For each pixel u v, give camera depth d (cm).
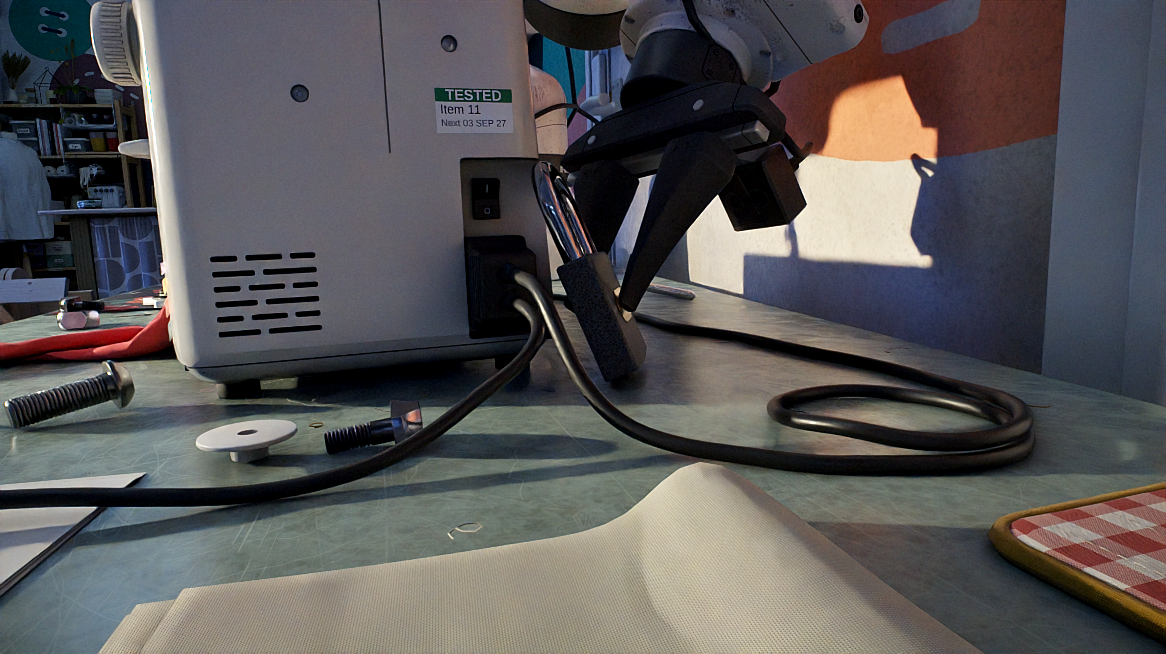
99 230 414.8
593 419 26.9
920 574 15.0
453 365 37.4
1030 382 30.3
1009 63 37.7
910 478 20.3
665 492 16.4
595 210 38.0
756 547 13.2
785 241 62.2
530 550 15.7
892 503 18.6
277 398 31.6
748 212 43.0
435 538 17.4
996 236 39.3
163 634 13.0
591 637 12.4
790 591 11.9
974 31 39.9
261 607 13.8
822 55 36.2
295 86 29.7
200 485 21.4
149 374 37.5
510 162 34.3
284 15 28.9
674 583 13.5
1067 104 32.5
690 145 33.6
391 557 16.5
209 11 28.1
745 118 32.5
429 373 35.7
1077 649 12.4
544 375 34.4
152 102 28.3
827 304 56.3
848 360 34.4
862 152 50.6
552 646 12.2
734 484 15.8
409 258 31.8
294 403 30.7
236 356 30.1
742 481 16.2
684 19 36.8
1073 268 32.7
